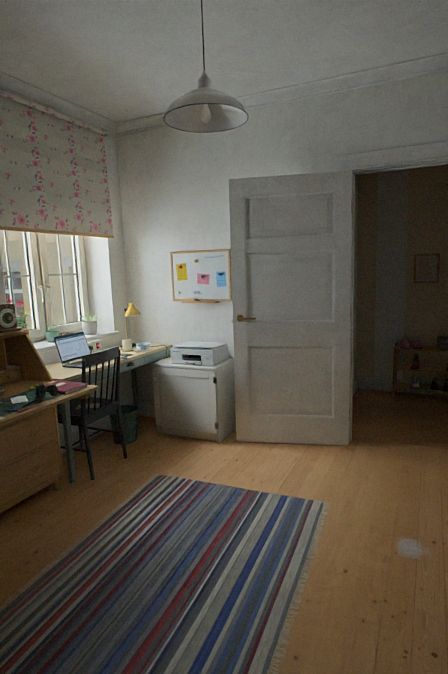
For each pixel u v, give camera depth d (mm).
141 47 2557
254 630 1724
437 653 1599
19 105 3011
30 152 3095
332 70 2945
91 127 3589
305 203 3206
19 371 2877
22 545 2323
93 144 3669
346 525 2402
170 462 3267
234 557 2164
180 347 3690
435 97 2884
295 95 3231
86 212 3592
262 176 3455
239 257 3348
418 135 2959
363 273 4814
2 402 2371
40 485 2747
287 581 1986
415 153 2971
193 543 2285
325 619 1770
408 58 2809
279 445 3509
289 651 1628
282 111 3311
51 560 2193
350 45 2617
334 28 2423
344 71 2966
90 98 3277
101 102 3361
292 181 3192
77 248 3936
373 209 4667
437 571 2022
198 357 3673
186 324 3967
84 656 1633
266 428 3537
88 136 3618
